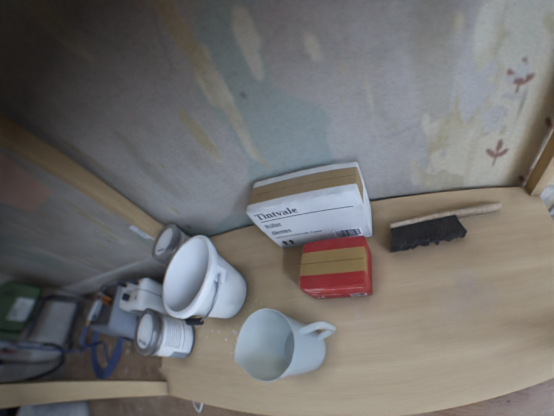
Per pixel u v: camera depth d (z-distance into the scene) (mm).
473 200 541
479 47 250
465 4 183
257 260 484
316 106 315
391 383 369
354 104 329
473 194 550
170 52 130
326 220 423
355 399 356
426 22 211
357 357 391
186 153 292
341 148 413
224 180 396
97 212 272
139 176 271
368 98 323
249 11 137
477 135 428
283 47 203
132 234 409
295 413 338
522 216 519
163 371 341
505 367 373
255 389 353
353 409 347
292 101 292
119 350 493
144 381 263
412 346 399
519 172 549
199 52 153
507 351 386
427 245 489
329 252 398
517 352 384
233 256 491
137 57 108
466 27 218
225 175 385
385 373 378
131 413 387
